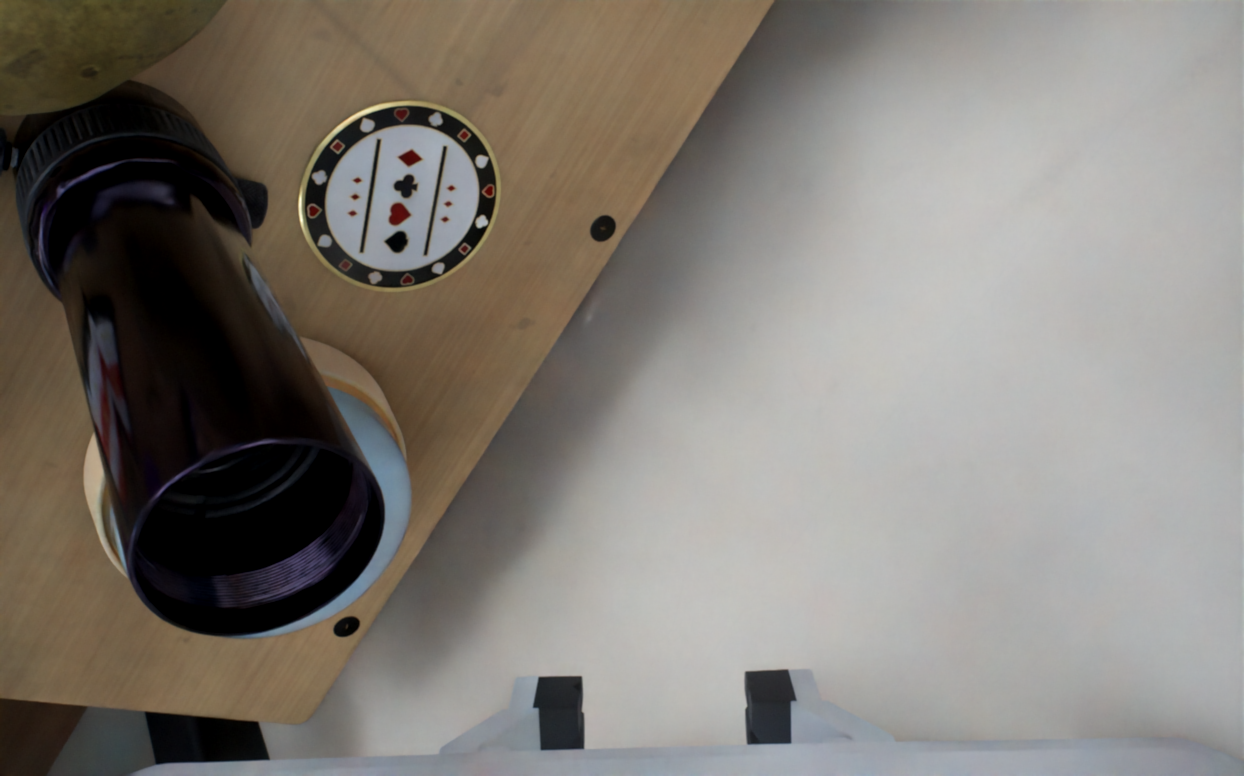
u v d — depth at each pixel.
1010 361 0.276
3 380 0.254
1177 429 0.244
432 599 0.413
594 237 0.310
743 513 0.321
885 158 0.324
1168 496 0.241
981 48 0.312
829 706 0.232
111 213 0.190
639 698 0.328
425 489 0.327
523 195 0.293
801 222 0.339
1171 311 0.253
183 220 0.188
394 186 0.274
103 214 0.191
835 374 0.313
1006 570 0.261
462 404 0.318
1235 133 0.255
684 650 0.322
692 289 0.364
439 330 0.302
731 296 0.351
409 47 0.259
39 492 0.272
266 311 0.172
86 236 0.188
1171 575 0.236
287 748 0.451
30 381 0.257
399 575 0.340
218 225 0.194
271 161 0.257
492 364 0.316
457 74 0.268
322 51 0.250
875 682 0.276
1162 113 0.268
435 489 0.329
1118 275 0.264
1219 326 0.244
